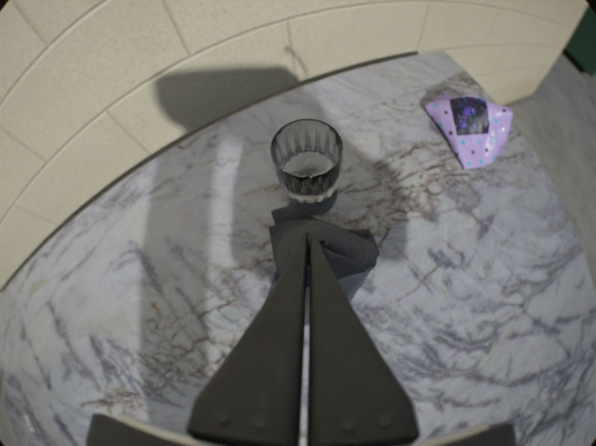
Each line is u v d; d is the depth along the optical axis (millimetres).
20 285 397
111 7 210
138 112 436
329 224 233
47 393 304
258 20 377
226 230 379
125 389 314
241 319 339
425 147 390
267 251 364
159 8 264
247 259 364
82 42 229
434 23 496
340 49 522
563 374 230
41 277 394
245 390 64
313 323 93
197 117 540
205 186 405
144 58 337
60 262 398
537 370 251
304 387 304
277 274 349
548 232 320
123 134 460
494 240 333
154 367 325
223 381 66
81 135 386
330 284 113
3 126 215
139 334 342
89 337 345
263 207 384
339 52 530
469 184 364
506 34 570
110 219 410
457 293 318
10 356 334
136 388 314
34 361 331
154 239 387
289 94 447
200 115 540
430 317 314
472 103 331
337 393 63
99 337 344
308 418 60
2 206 333
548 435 187
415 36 537
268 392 64
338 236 210
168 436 53
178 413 300
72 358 333
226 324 339
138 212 406
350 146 401
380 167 386
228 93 521
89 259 391
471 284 319
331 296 105
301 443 276
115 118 412
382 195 372
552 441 175
